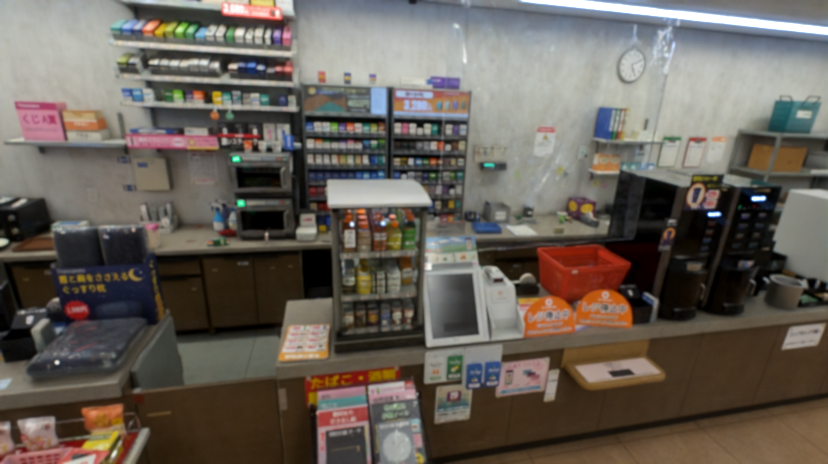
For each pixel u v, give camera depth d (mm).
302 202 3739
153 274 2017
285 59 3331
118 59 2816
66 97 3079
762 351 2562
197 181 3477
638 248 2408
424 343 1996
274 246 3169
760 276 2562
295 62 3354
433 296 2004
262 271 3247
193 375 2885
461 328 1996
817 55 4507
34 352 1745
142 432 1681
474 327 2013
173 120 3289
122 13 2992
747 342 2500
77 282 1891
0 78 2953
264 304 3341
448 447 2213
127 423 1738
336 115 3279
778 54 4388
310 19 3279
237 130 3192
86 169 3262
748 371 2595
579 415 2368
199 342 3255
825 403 2908
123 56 2865
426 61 3587
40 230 3168
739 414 2764
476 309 2037
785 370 2681
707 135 4518
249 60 3069
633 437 2532
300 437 1967
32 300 2929
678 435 2564
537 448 2420
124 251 1918
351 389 1904
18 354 1728
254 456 1945
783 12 3231
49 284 2921
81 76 3058
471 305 2036
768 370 2639
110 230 1893
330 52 3390
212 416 1823
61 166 3216
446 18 3510
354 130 3359
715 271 2344
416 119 3717
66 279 1876
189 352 3129
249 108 3094
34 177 3198
